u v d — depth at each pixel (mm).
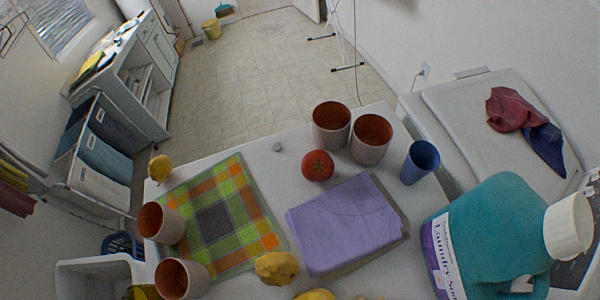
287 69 2012
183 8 2404
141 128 1573
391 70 1607
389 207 356
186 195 444
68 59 1017
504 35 517
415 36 1141
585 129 239
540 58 380
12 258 315
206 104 1932
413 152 357
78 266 441
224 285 340
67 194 773
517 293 120
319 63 1997
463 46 796
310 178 390
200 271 321
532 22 343
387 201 367
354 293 306
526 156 334
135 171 1663
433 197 365
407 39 1235
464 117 424
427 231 303
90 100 1059
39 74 712
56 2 768
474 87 469
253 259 358
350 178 402
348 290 311
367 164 413
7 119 451
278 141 487
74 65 1098
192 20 2620
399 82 1562
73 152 793
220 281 342
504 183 158
